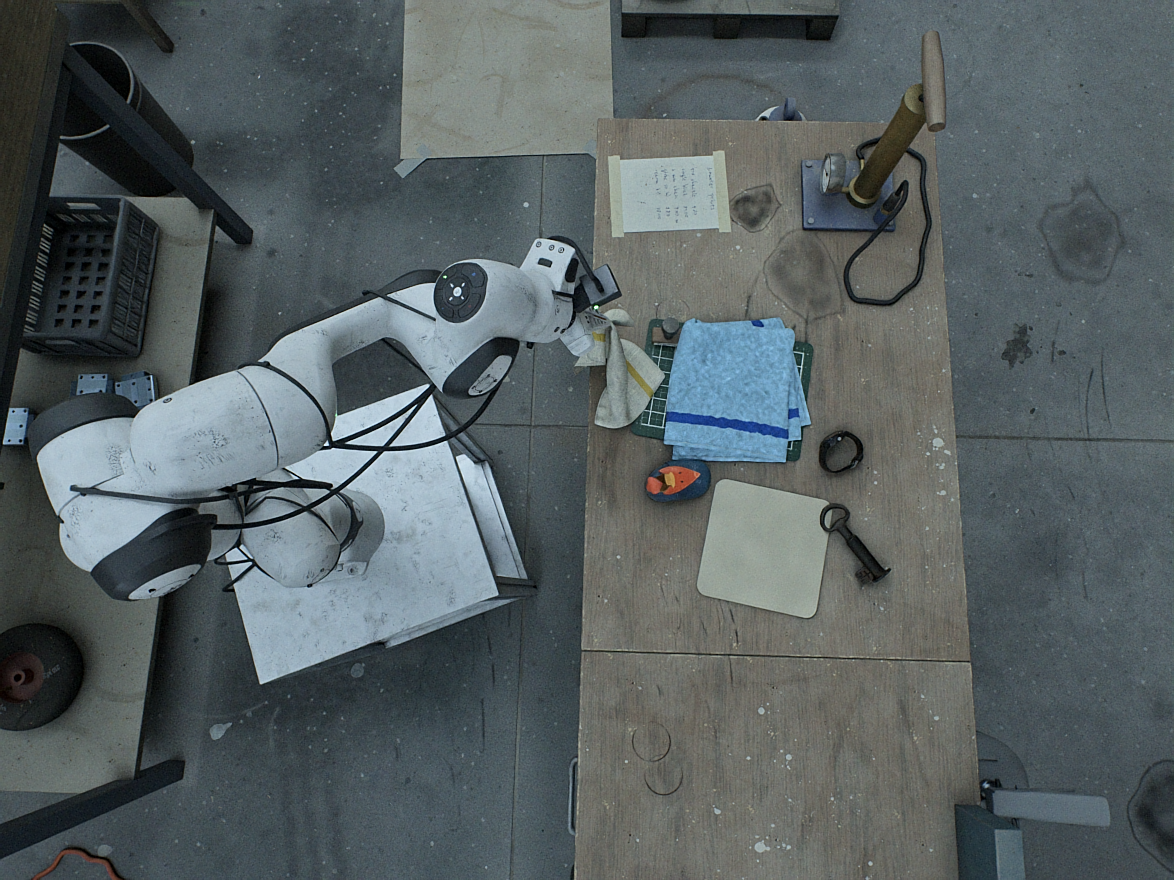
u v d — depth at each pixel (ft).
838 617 4.101
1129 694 6.793
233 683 6.924
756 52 8.161
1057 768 6.678
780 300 4.470
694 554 4.180
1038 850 6.548
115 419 2.429
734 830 3.896
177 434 2.247
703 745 3.980
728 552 4.164
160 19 8.351
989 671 6.850
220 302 7.672
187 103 8.135
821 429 4.311
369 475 4.684
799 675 4.044
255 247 7.781
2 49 4.505
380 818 6.676
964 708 3.998
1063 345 7.454
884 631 4.083
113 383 6.610
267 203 7.885
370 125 8.051
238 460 2.357
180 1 8.394
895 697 4.014
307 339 2.662
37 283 6.947
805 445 4.293
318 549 3.390
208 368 7.533
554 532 7.158
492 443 7.339
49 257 6.890
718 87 8.082
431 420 4.749
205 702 6.894
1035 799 4.394
